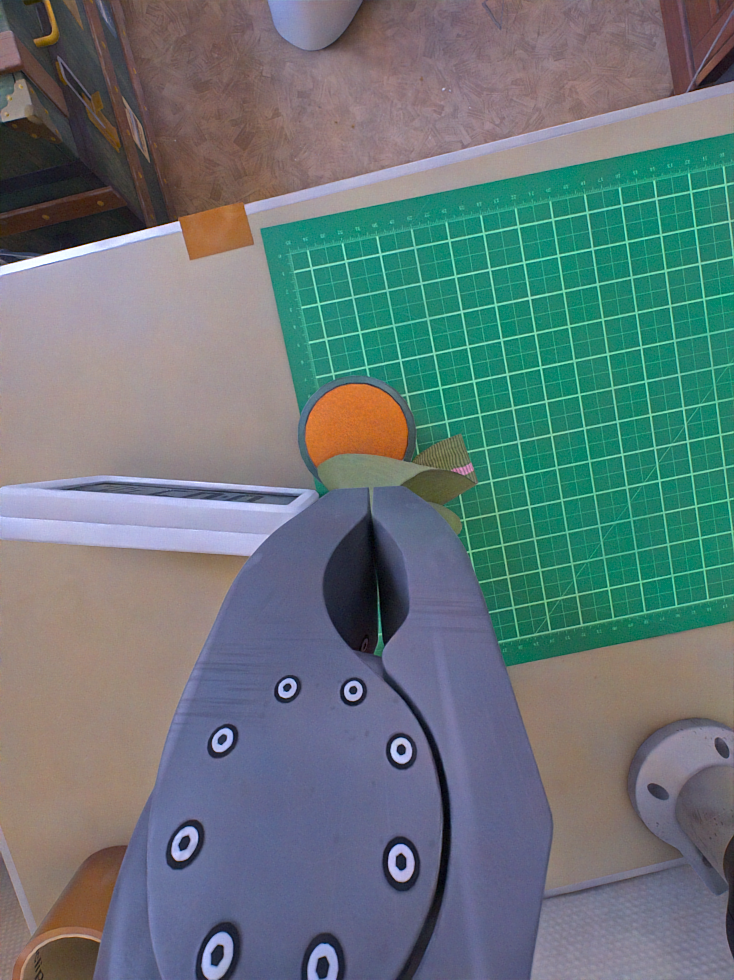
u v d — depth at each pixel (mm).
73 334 263
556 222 259
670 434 272
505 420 270
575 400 269
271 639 76
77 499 188
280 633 78
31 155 553
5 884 461
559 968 282
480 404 268
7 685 283
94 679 283
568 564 279
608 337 266
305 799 54
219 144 961
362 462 213
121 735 287
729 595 283
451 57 953
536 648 284
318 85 954
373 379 242
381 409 239
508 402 269
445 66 954
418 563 93
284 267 259
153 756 289
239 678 70
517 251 260
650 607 283
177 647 282
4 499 187
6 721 285
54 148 551
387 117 962
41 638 280
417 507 121
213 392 268
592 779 296
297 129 961
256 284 262
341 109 959
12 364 264
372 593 138
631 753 295
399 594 111
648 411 271
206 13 936
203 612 281
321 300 261
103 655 282
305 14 865
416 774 55
